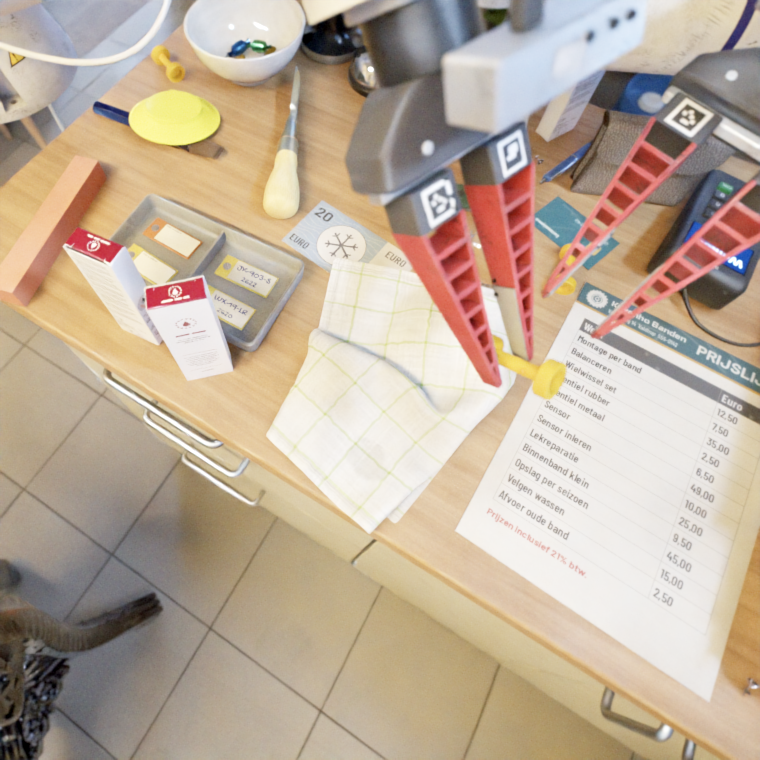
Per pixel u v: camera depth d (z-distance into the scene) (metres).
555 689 0.936
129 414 1.488
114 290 0.448
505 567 0.437
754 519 0.449
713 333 0.526
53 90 0.687
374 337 0.531
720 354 0.518
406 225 0.264
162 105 0.646
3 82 0.662
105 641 1.081
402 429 0.486
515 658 0.894
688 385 0.504
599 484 0.464
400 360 0.509
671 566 0.433
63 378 1.539
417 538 0.448
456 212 0.267
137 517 1.363
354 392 0.490
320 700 1.180
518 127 0.276
